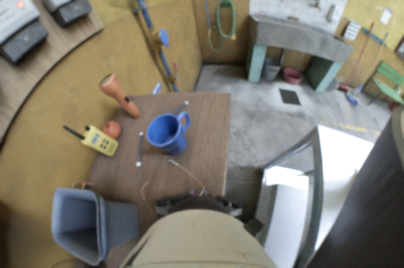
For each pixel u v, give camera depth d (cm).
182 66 105.8
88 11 15.5
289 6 74.5
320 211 20.5
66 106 22.2
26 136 11.2
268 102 131.3
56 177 19.1
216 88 154.1
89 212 21.3
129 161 31.4
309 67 133.8
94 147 26.3
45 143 16.5
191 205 9.1
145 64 55.8
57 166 19.8
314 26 80.0
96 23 21.9
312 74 129.5
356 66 88.5
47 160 16.9
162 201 15.2
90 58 26.1
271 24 76.1
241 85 151.0
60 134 21.1
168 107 39.0
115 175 29.8
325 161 26.0
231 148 111.6
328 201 20.6
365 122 89.8
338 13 46.7
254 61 122.1
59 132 20.7
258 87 145.5
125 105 33.1
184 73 113.2
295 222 53.1
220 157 28.4
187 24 99.0
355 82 110.7
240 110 131.1
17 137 8.8
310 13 69.8
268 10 88.6
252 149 107.7
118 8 27.6
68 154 23.7
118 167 30.9
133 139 35.0
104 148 29.5
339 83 131.8
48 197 15.4
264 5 84.7
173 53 84.0
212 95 38.6
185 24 94.4
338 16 49.6
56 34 11.9
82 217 18.6
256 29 86.2
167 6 58.4
